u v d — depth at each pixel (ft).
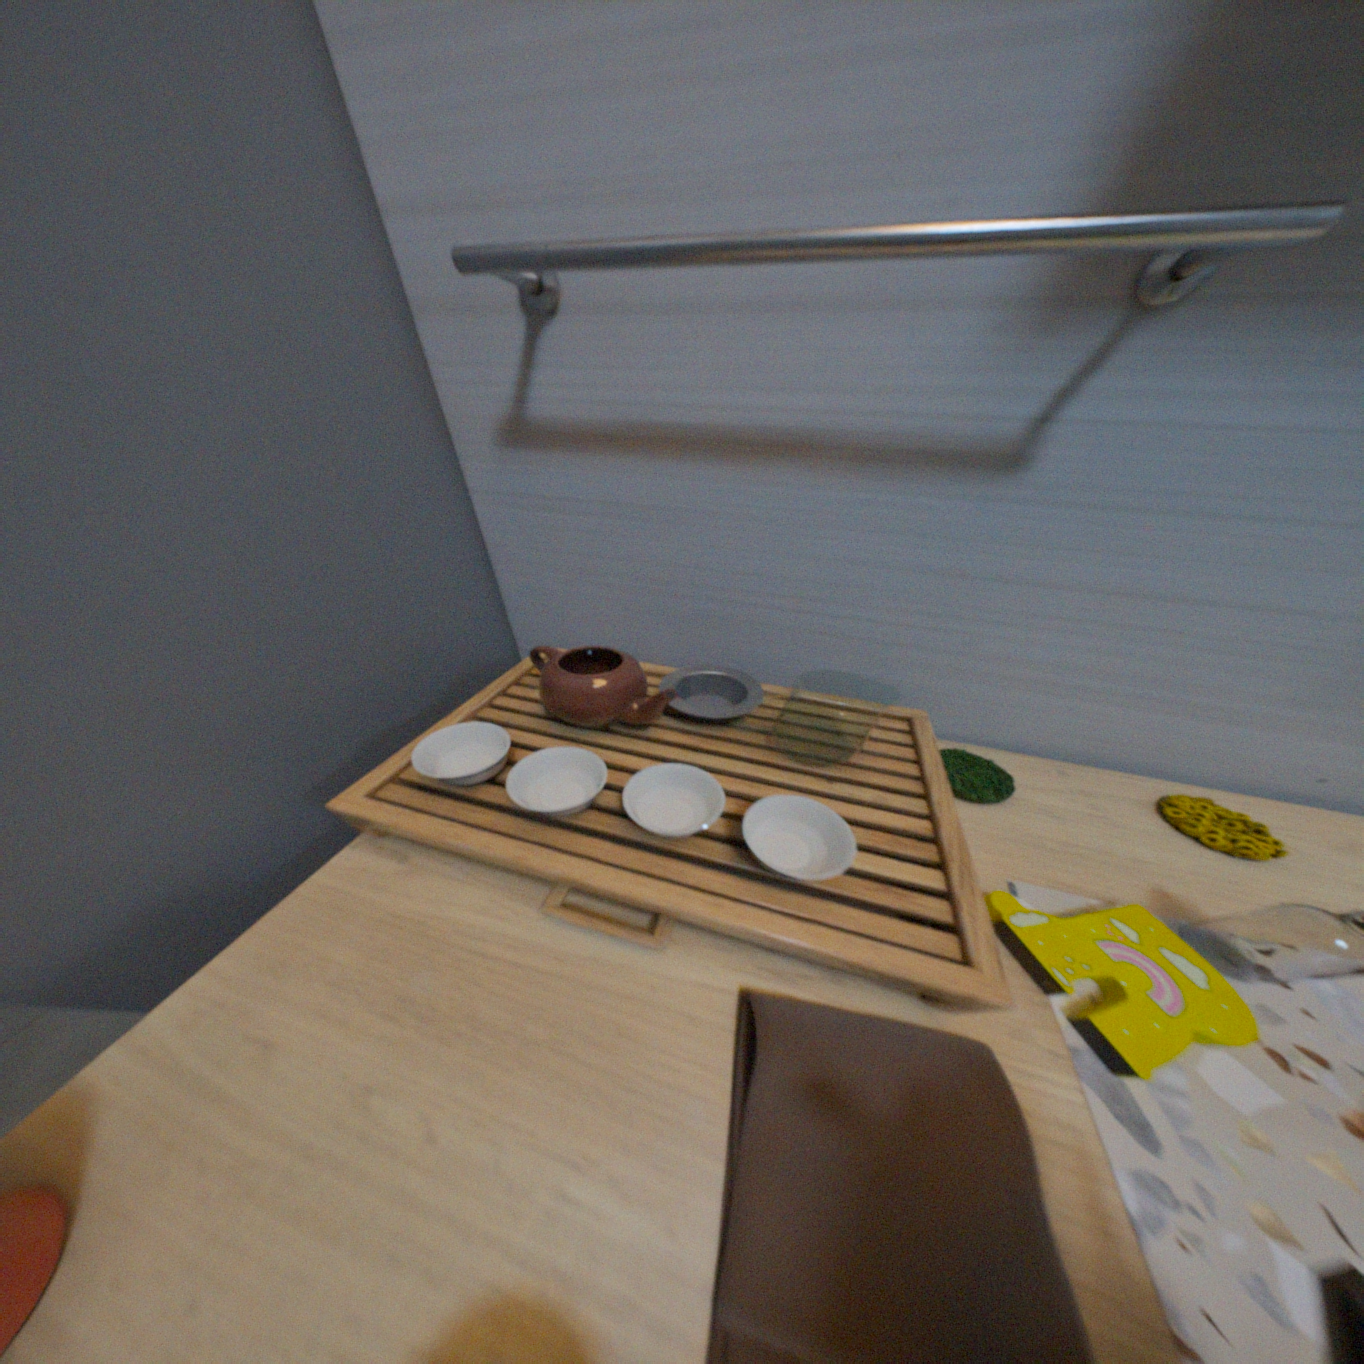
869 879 0.926
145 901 0.795
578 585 1.388
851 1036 0.661
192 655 0.749
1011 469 0.845
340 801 0.871
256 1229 0.520
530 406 1.008
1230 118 0.524
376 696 1.142
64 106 0.488
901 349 0.759
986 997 0.612
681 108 0.631
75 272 0.527
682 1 0.566
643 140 0.663
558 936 0.826
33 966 0.681
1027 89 0.546
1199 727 1.155
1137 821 1.131
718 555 1.166
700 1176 0.570
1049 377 0.735
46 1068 2.068
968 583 1.036
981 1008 0.639
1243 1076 0.680
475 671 1.504
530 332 0.896
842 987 0.769
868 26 0.544
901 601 1.119
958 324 0.717
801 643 1.314
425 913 0.854
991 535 0.944
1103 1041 0.683
